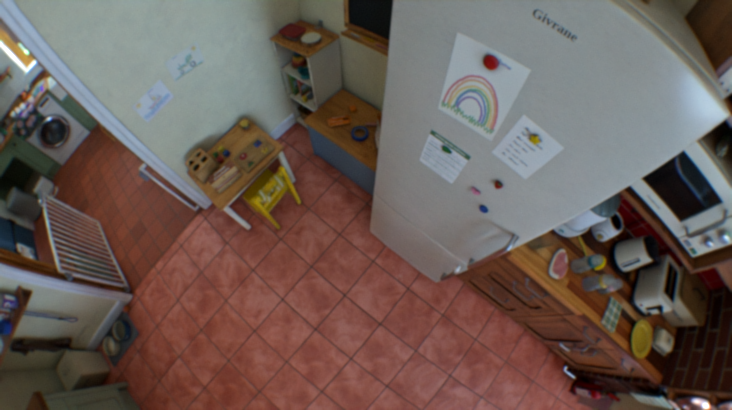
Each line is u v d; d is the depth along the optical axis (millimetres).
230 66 1434
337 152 1884
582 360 1320
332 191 2119
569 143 421
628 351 844
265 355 1663
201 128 1555
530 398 1535
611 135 343
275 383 1593
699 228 440
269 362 1647
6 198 1581
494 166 621
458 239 1058
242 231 1988
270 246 1951
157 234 1955
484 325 1759
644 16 207
